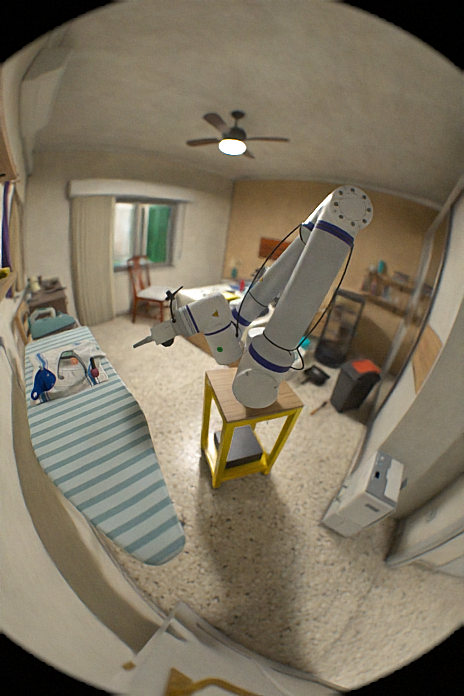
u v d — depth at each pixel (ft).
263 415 2.854
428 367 2.734
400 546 1.995
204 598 1.755
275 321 1.992
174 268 11.767
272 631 1.128
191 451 4.565
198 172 9.609
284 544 2.773
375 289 8.045
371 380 5.514
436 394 2.187
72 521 1.743
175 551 0.875
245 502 3.591
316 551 2.572
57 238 6.358
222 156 7.803
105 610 0.586
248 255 13.038
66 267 7.296
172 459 4.287
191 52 1.114
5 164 0.527
